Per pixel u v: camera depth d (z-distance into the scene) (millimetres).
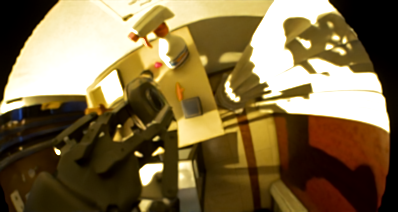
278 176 1225
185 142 422
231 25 363
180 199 602
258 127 1117
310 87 382
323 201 502
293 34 109
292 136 816
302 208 750
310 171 648
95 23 163
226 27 375
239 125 1139
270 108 826
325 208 473
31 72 117
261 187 1291
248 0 212
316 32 70
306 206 713
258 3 221
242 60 362
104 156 70
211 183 1358
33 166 582
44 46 95
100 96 410
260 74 300
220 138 1201
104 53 301
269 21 142
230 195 1372
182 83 367
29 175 507
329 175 452
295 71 183
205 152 1263
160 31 176
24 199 357
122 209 61
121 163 76
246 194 1342
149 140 97
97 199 58
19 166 394
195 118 394
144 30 150
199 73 352
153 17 136
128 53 370
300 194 809
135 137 89
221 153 1243
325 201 481
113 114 116
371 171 140
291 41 119
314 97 351
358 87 131
